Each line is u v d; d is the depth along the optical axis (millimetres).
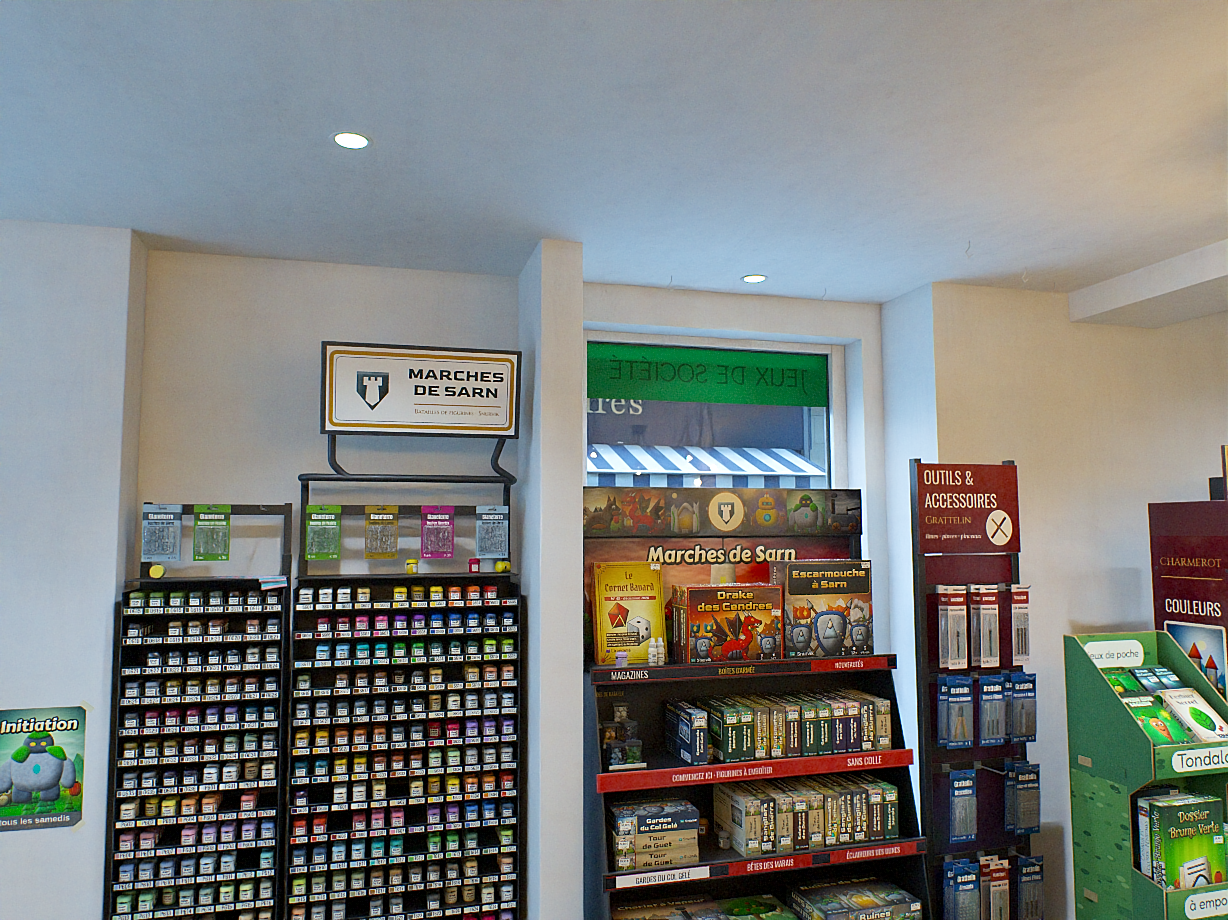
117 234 2313
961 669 2585
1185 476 3073
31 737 2161
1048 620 2864
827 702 2527
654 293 2907
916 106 1672
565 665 2339
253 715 2253
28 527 2199
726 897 2623
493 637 2600
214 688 2235
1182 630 2461
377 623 2360
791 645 2558
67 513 2226
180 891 2183
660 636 2576
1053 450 2927
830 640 2595
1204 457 3104
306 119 1715
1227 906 2134
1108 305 2832
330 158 1895
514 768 2413
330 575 2434
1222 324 3181
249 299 2560
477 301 2743
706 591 2502
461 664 2568
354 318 2637
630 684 2598
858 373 3122
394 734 2347
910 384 2953
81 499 2237
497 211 2214
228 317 2540
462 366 2408
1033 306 2955
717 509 2686
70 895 2156
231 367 2531
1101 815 2275
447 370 2398
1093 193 2106
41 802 2155
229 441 2512
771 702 2531
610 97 1635
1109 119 1725
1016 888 2573
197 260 2530
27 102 1637
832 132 1781
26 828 2141
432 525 2482
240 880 2355
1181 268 2575
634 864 2266
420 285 2699
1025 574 2855
